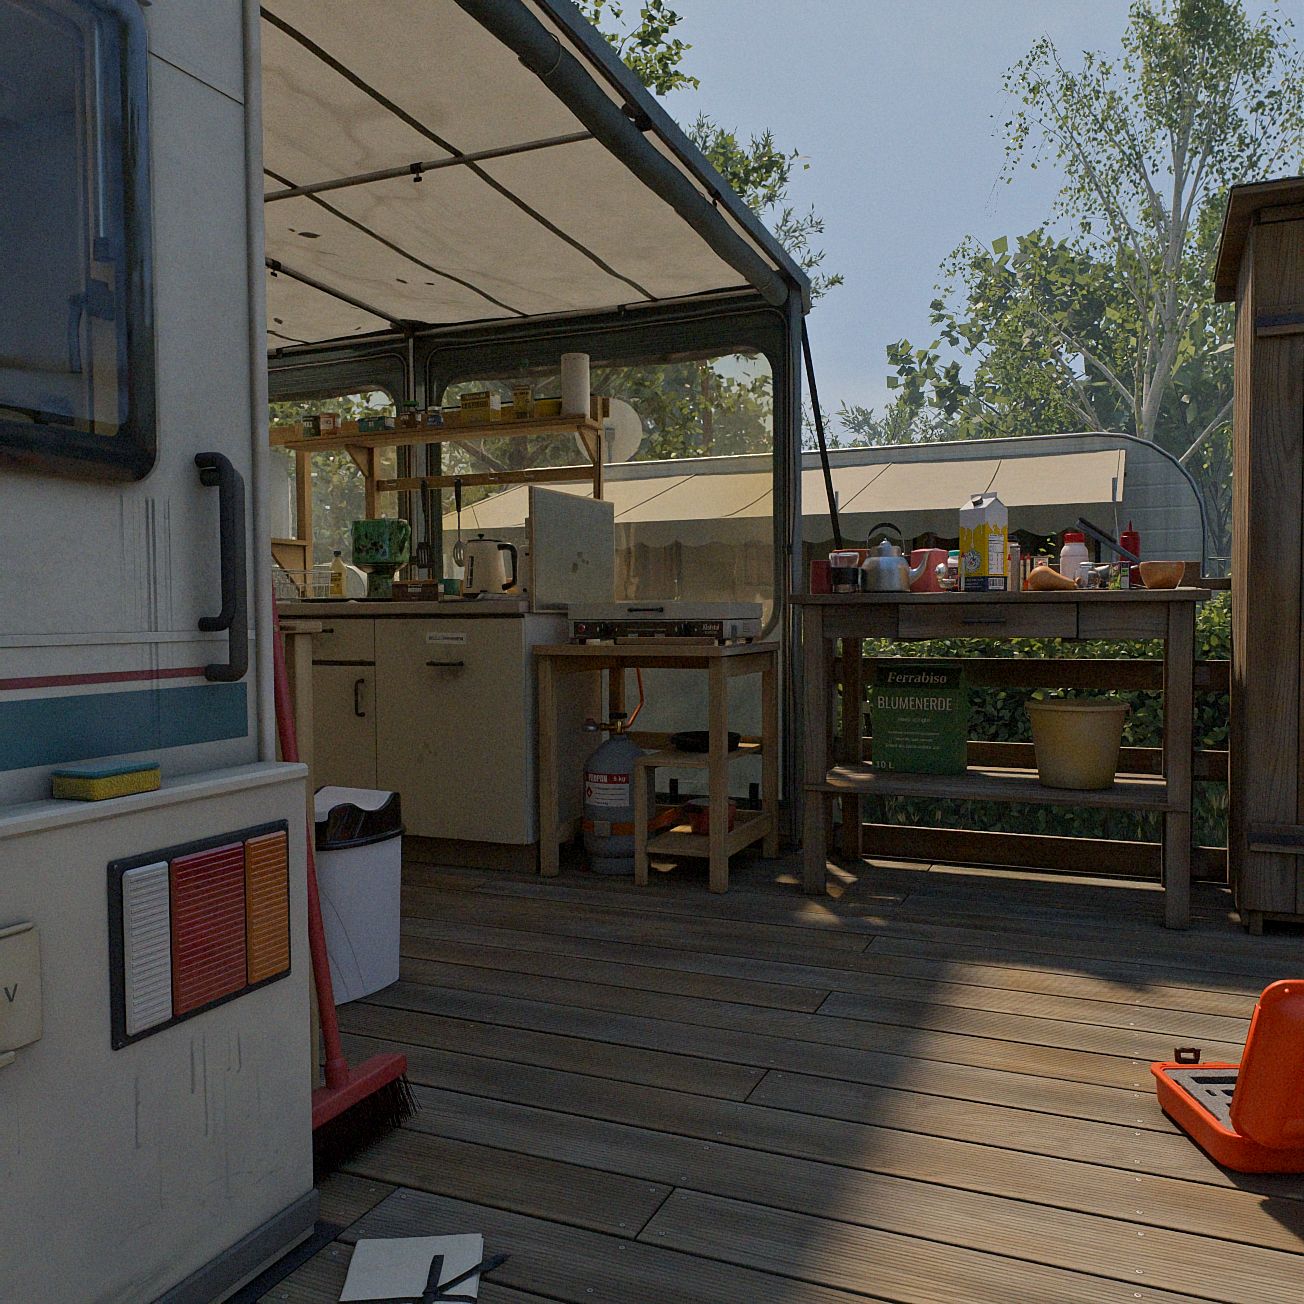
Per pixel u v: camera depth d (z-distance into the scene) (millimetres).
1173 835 2835
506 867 3549
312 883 1676
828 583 3232
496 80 2431
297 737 1784
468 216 3135
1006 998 2348
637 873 3335
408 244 3355
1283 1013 1473
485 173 2873
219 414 1399
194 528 1364
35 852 1093
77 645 1215
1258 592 2740
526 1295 1338
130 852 1196
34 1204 1095
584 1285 1356
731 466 9036
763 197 32142
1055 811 5542
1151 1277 1365
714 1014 2267
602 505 3870
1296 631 2712
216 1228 1314
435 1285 1332
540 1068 2004
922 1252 1420
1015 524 6507
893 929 2861
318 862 2295
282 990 1412
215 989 1291
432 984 2464
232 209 1416
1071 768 3053
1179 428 34857
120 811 1176
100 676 1241
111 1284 1179
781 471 3784
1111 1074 1962
